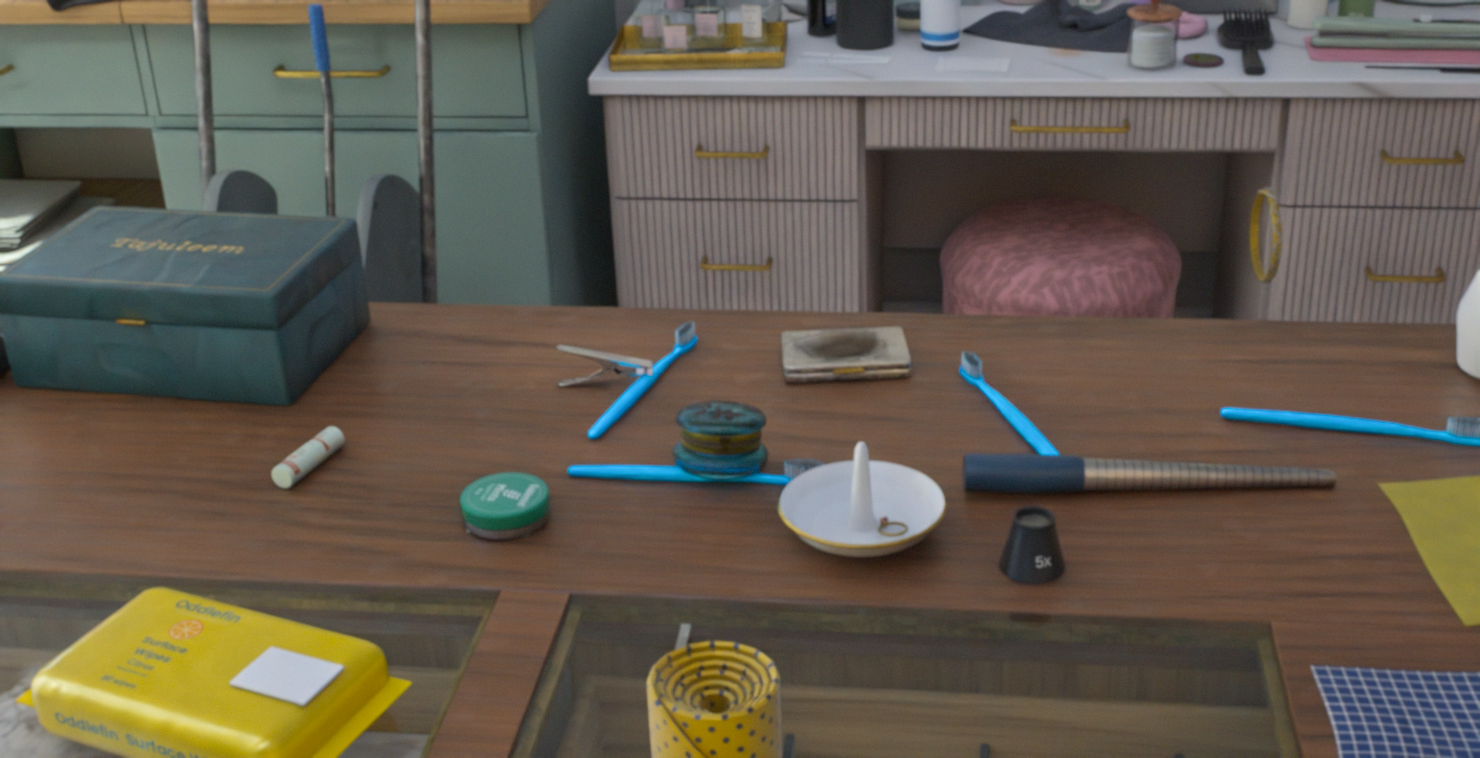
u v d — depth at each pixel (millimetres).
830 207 2636
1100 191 3066
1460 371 1337
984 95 2519
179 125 2631
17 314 1368
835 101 2562
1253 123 2501
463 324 1478
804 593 1097
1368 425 1251
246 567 1147
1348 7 2678
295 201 2641
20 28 2593
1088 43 2634
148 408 1358
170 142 2623
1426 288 2579
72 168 3323
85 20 2531
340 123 2597
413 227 2438
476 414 1330
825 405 1323
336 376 1397
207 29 2376
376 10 2470
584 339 1443
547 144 2601
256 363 1339
